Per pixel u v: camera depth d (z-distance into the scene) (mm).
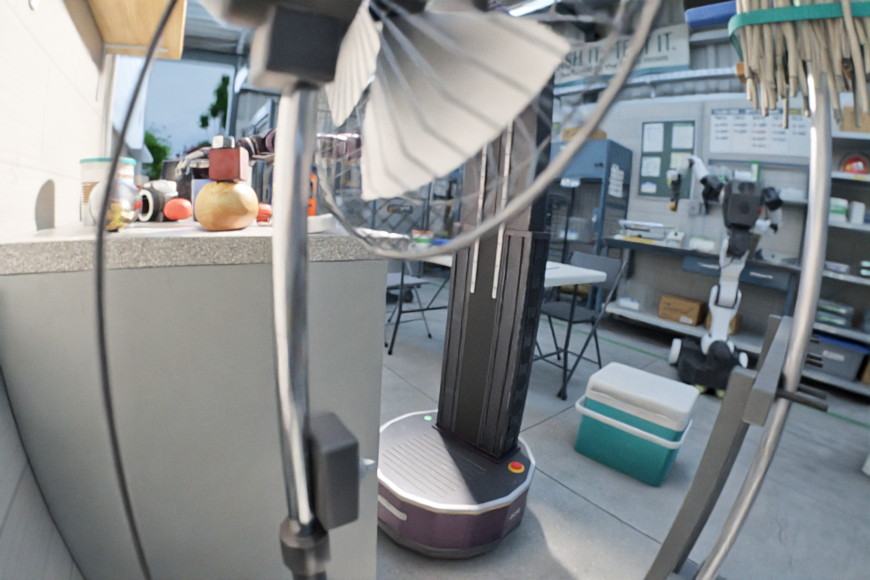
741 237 1898
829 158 270
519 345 987
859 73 203
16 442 319
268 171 3820
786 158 2359
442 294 4542
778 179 2446
